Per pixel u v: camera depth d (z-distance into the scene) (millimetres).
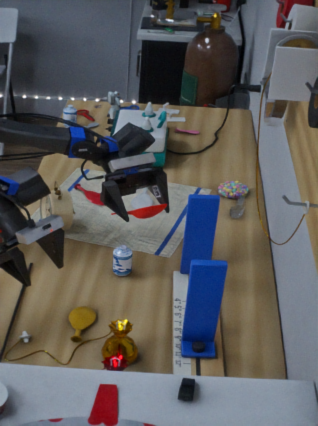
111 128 2108
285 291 1512
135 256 1703
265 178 1995
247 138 2290
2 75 3961
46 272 1632
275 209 1762
